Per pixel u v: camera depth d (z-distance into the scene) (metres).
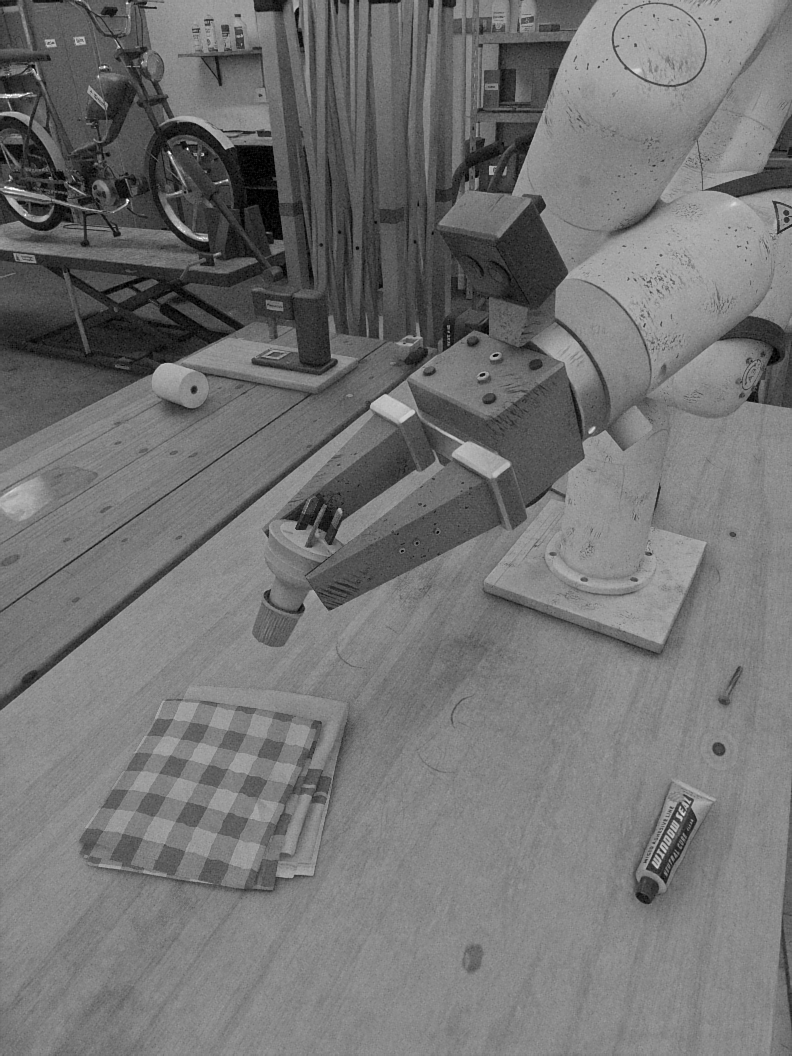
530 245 0.284
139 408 1.327
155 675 0.713
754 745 0.619
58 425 1.278
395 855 0.546
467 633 0.750
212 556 0.879
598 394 0.324
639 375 0.331
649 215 0.374
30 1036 0.448
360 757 0.623
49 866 0.546
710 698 0.665
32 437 1.241
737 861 0.531
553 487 0.989
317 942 0.493
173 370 1.296
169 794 0.582
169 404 1.338
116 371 3.573
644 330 0.325
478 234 0.282
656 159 0.321
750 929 0.490
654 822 0.561
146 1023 0.453
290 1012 0.457
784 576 0.810
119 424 1.274
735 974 0.466
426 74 4.212
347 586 0.301
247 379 1.414
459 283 4.340
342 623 0.769
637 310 0.324
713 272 0.335
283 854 0.541
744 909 0.501
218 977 0.476
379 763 0.617
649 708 0.658
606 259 0.340
